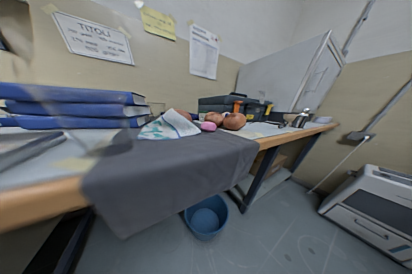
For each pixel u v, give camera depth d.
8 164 0.094
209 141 0.198
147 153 0.135
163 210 0.144
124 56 0.457
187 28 0.523
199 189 0.165
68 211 0.637
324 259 0.531
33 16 0.322
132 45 0.455
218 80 0.745
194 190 0.159
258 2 0.638
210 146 0.171
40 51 0.354
